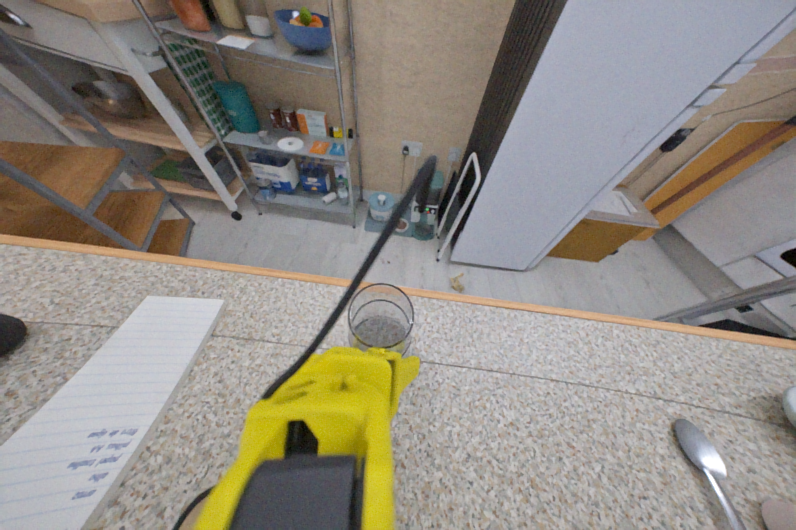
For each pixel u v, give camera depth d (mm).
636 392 274
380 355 153
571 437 241
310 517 60
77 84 1252
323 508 61
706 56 715
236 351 261
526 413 249
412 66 1180
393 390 164
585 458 233
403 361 189
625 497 221
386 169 1637
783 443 264
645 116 815
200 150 1255
